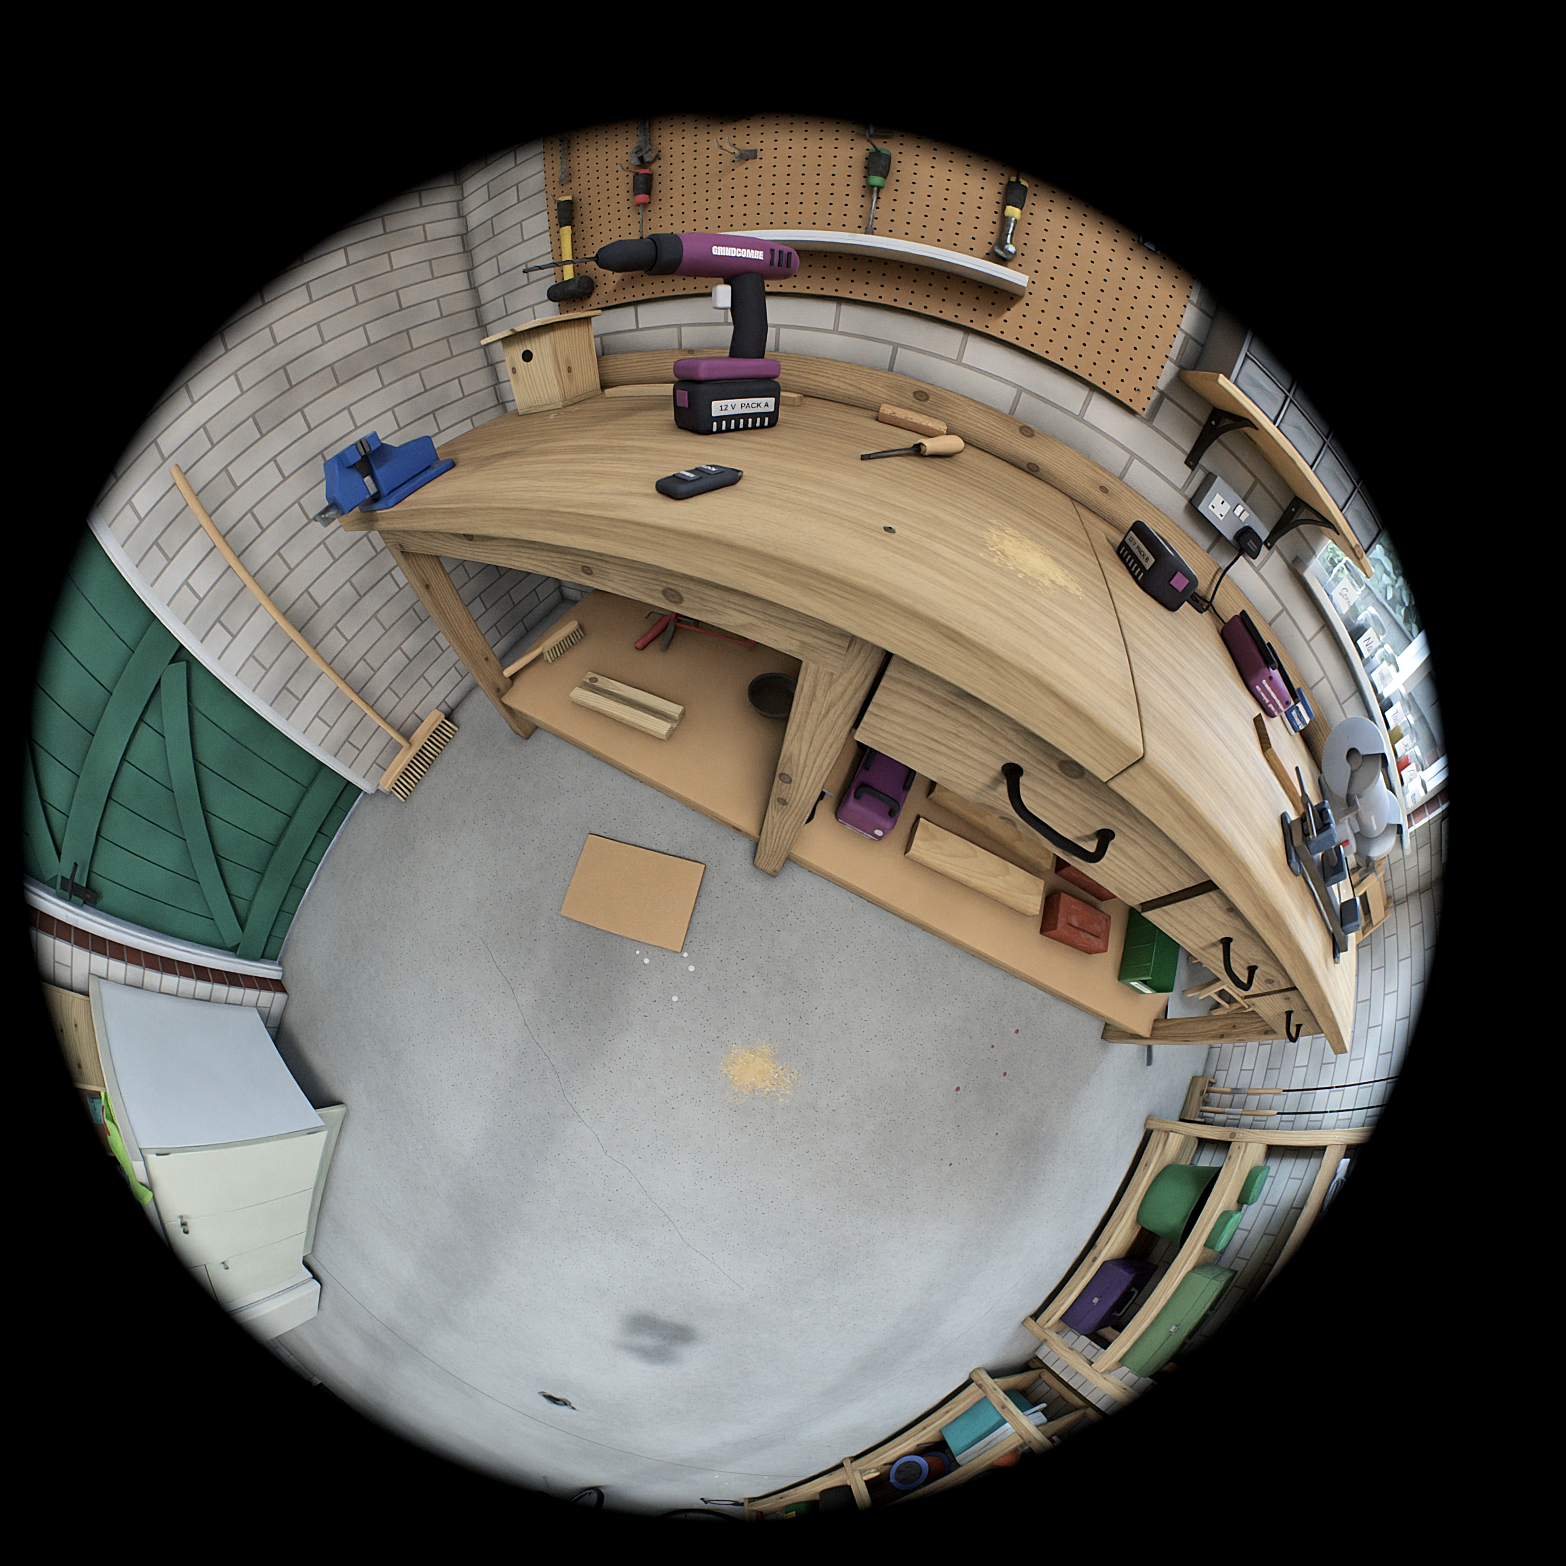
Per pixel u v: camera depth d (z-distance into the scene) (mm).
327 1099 680
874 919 1012
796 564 218
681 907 1005
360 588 676
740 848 1080
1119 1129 688
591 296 311
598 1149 763
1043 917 789
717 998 933
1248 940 199
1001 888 786
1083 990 719
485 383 543
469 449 391
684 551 247
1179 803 170
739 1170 756
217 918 540
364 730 918
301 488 336
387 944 928
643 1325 496
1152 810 192
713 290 162
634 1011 913
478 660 857
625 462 287
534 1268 563
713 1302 558
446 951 939
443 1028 853
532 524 275
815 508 244
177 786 352
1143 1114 689
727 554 234
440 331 291
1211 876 179
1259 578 192
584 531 264
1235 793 166
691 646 1070
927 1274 567
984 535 253
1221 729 194
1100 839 278
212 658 359
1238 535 169
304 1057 721
